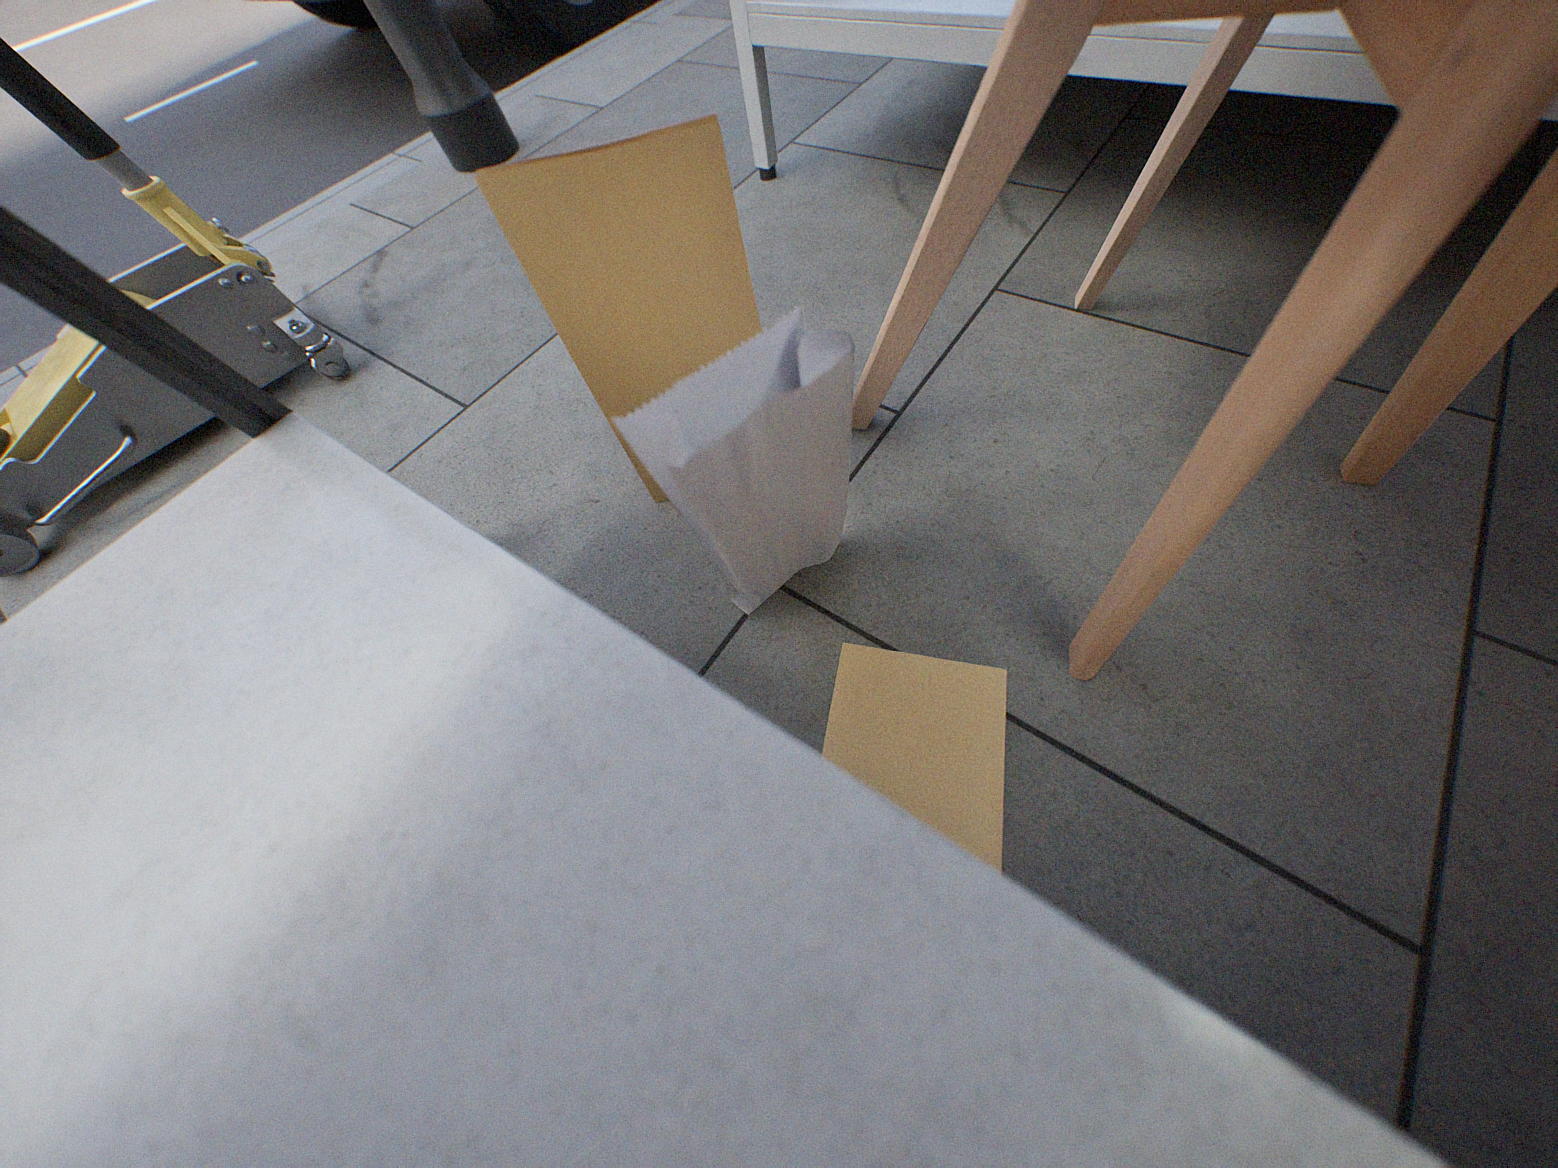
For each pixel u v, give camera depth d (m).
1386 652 0.422
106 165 0.588
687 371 0.454
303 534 0.313
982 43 0.610
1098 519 0.512
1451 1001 0.319
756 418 0.274
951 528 0.527
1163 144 0.453
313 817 0.228
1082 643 0.423
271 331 0.724
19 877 0.230
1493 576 0.441
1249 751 0.398
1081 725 0.421
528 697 0.244
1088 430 0.567
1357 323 0.214
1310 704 0.409
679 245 0.374
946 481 0.556
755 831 0.205
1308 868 0.359
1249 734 0.404
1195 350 0.606
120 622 0.296
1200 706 0.418
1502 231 0.318
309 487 0.333
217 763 0.246
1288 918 0.348
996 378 0.621
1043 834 0.387
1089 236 0.735
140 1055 0.192
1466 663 0.411
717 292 0.405
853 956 0.182
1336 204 0.706
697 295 0.404
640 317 0.408
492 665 0.254
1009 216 0.782
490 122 1.039
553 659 0.252
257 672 0.268
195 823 0.233
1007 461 0.560
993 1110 0.159
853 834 0.200
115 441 0.671
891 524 0.537
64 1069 0.193
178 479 0.707
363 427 0.716
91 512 0.695
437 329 0.813
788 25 0.707
